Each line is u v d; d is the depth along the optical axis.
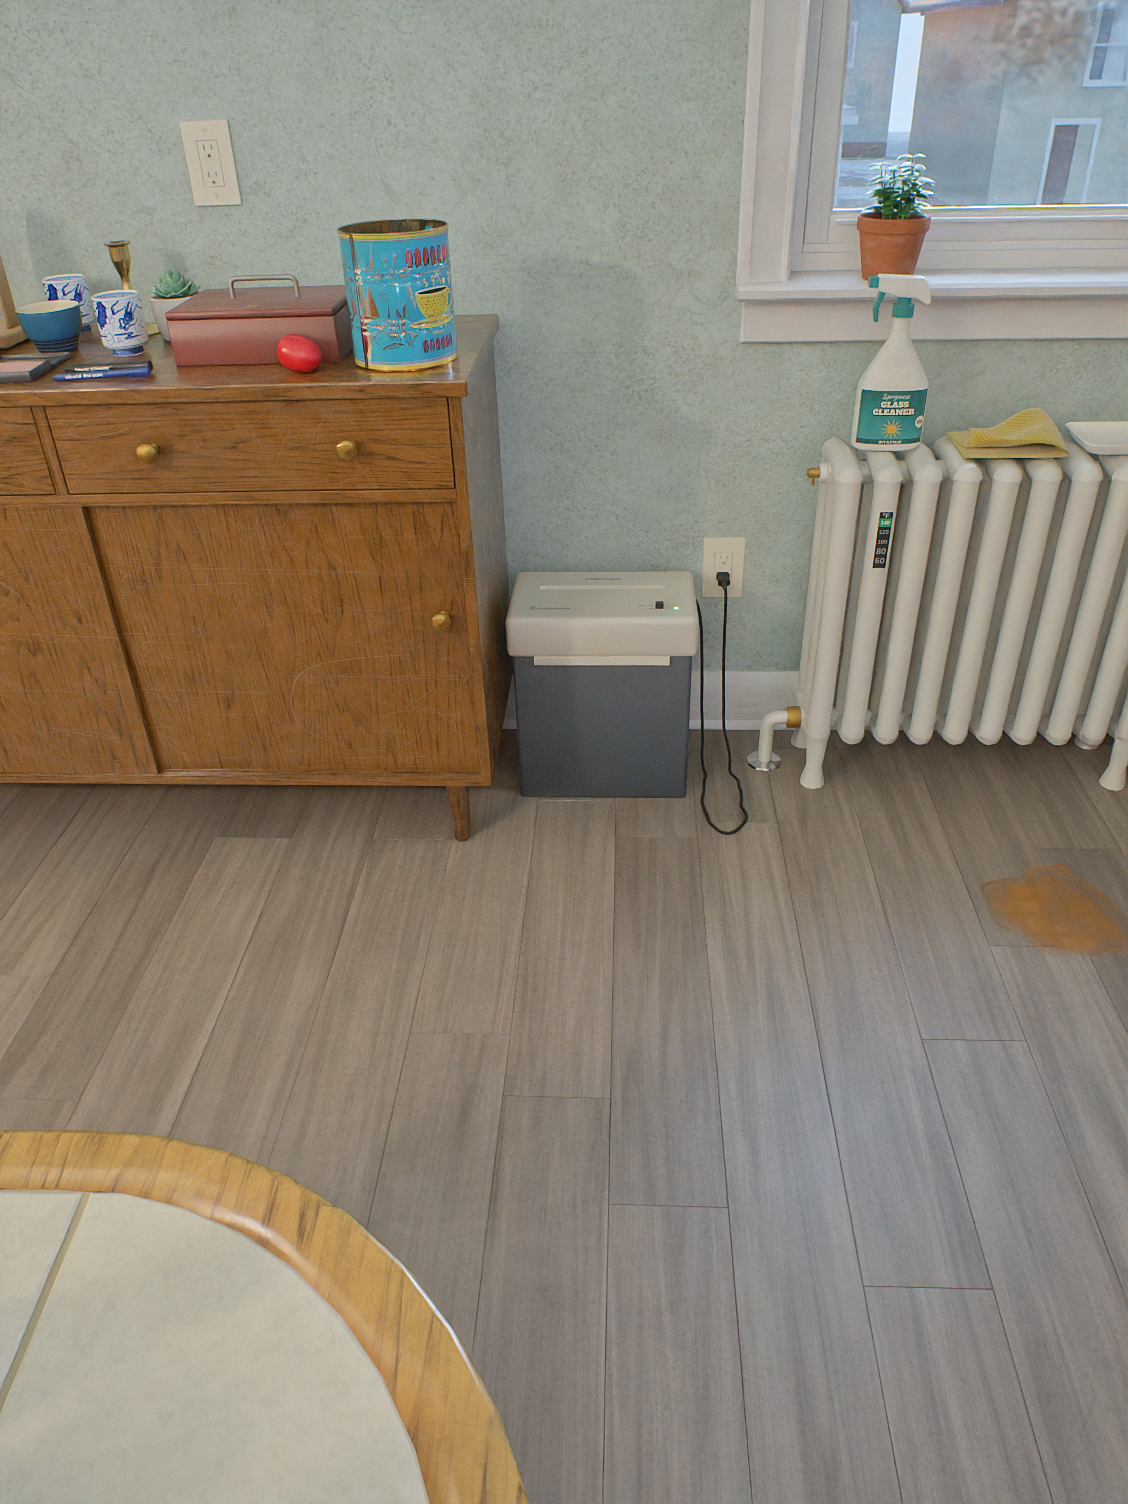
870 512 1.776
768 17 1.561
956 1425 1.110
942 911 1.767
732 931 1.744
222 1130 1.449
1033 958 1.670
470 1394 0.434
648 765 2.013
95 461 1.557
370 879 1.881
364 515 1.606
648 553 2.064
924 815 1.984
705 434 1.930
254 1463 0.414
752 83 1.606
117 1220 0.504
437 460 1.530
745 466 1.958
